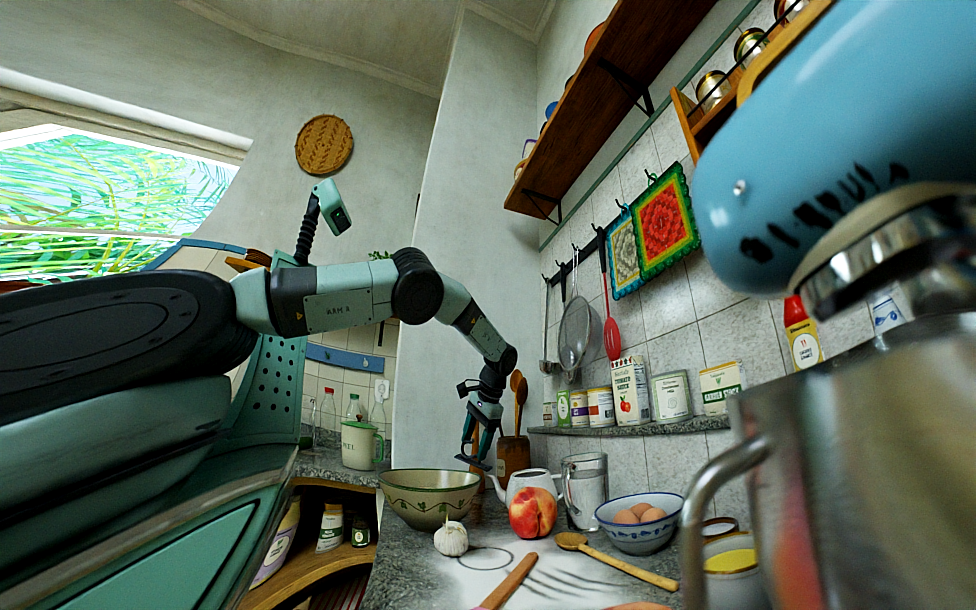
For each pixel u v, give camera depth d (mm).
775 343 404
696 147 498
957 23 63
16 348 188
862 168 87
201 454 223
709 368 455
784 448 77
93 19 1073
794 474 71
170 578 175
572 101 820
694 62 658
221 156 1172
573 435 723
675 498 404
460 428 852
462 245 1110
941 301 81
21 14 1004
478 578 282
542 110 1601
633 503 441
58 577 164
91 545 170
